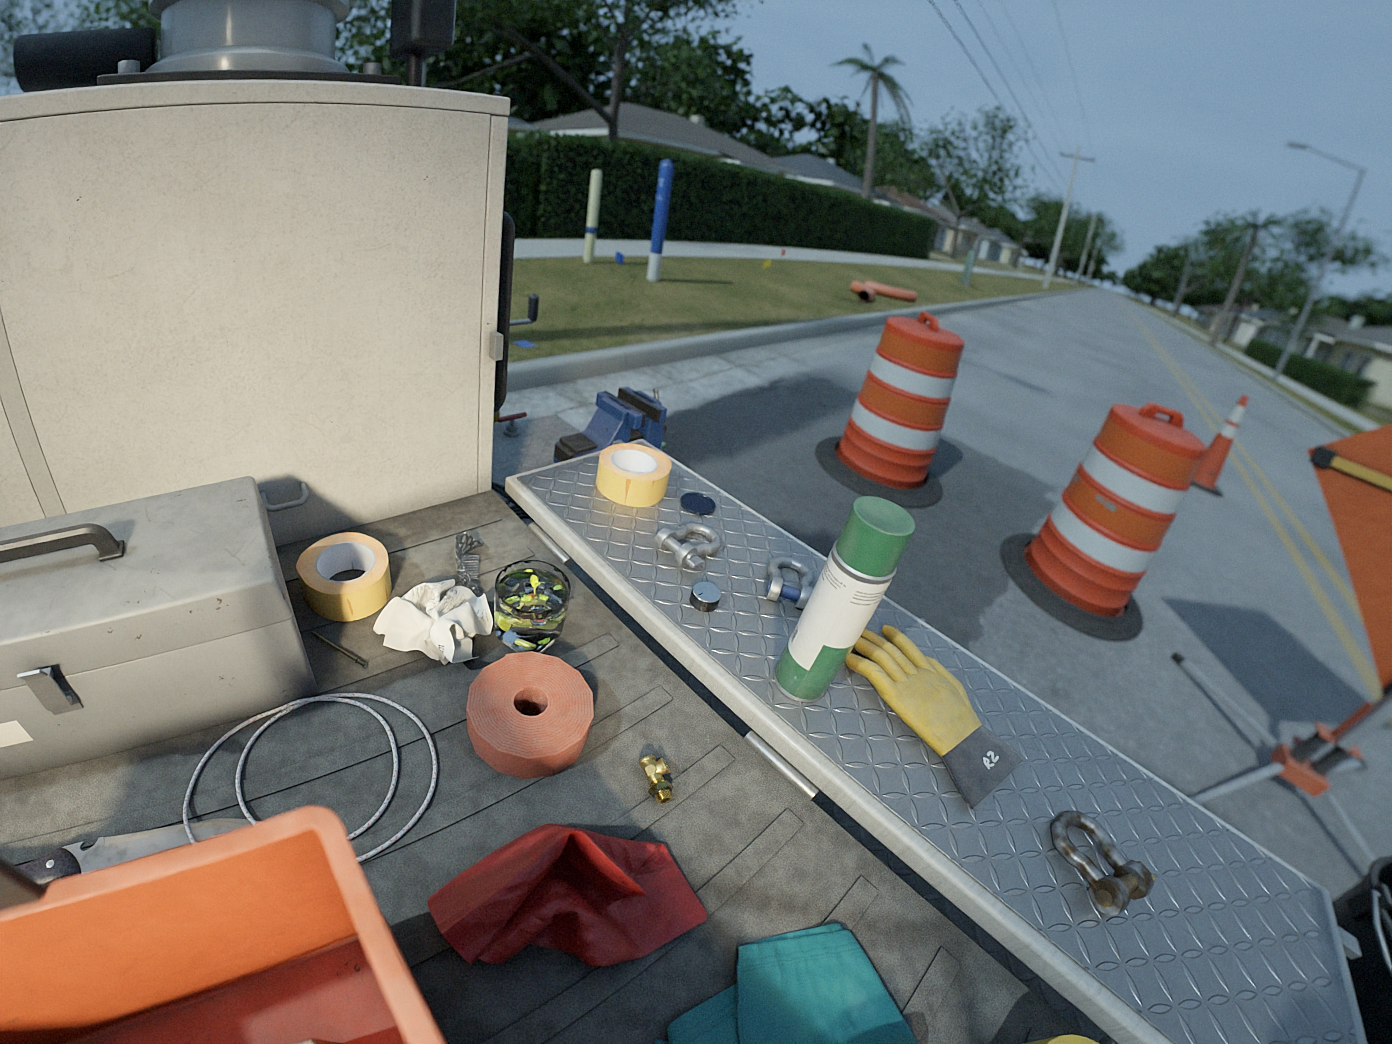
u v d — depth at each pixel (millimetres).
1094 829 283
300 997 227
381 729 480
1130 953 192
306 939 245
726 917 319
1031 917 242
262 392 630
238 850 176
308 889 218
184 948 182
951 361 2341
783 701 493
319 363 661
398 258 667
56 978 137
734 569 698
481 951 268
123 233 464
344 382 692
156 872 154
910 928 283
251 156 514
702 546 712
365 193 608
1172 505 1378
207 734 432
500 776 445
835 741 441
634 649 612
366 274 651
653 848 367
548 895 311
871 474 2680
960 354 2352
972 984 229
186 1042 180
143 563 414
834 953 273
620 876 309
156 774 376
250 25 547
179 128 456
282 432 666
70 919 132
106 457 535
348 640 584
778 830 389
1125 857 259
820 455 2973
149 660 375
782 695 501
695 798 429
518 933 284
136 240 476
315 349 651
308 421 682
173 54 543
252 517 503
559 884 323
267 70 543
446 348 762
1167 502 1381
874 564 408
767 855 367
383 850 361
